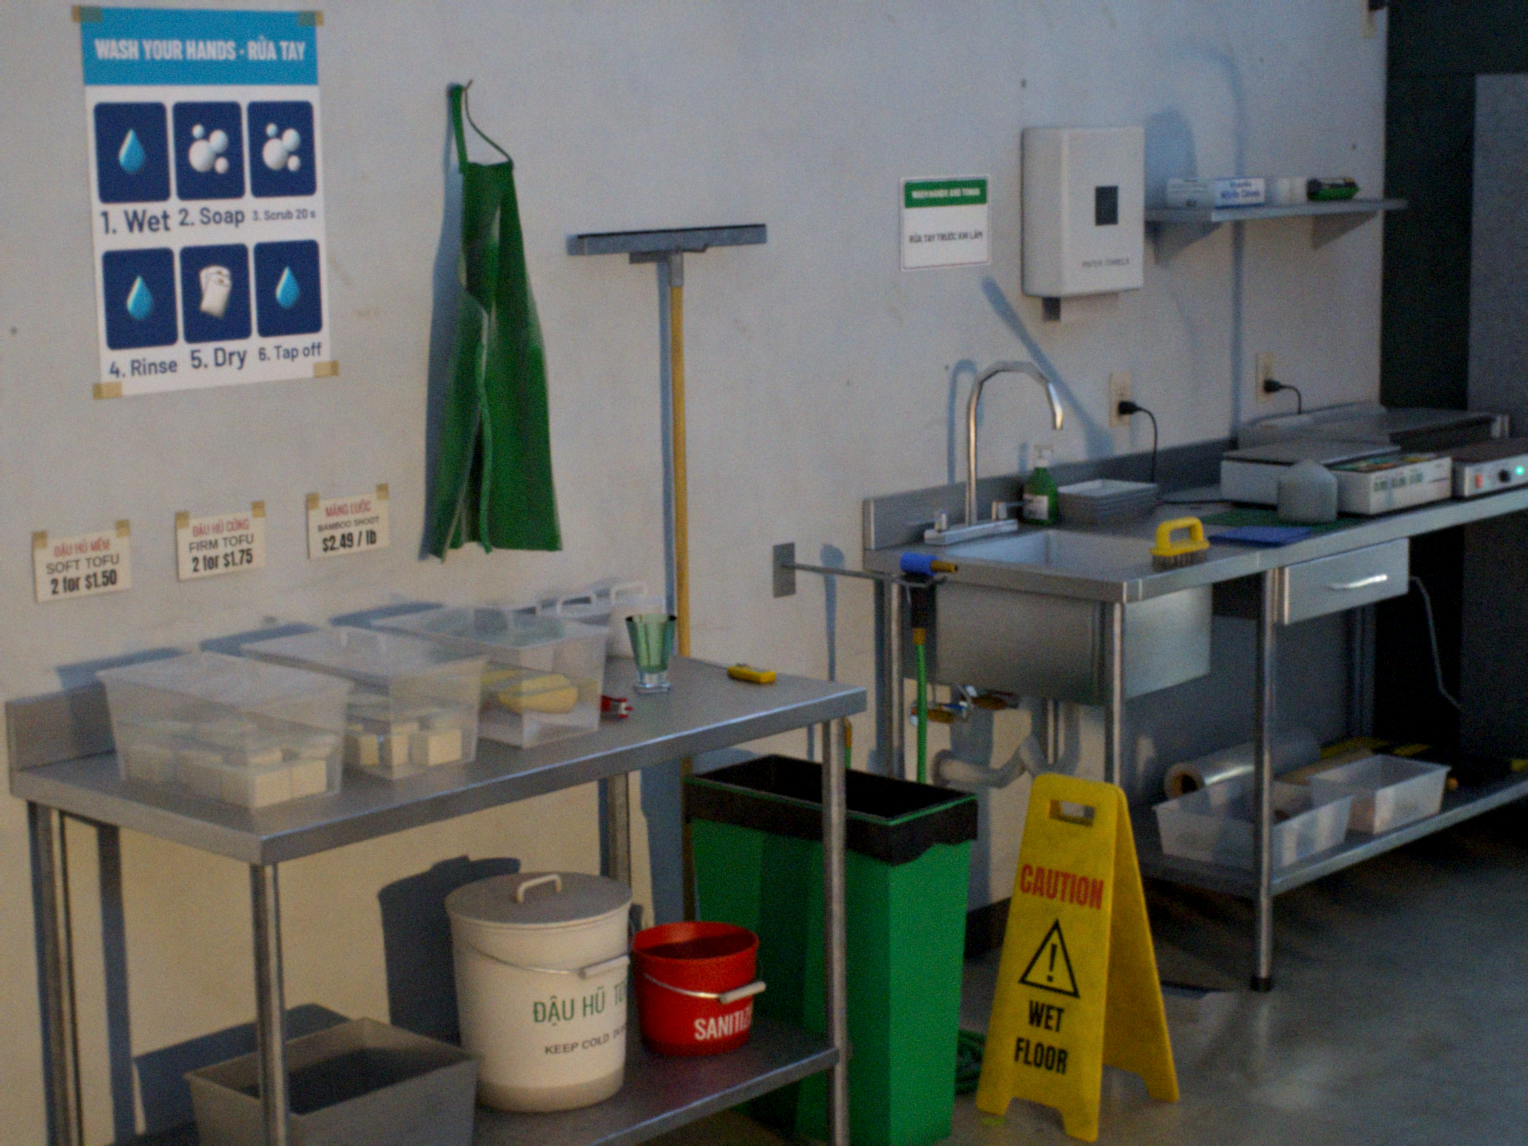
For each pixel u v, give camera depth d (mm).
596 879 4335
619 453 4737
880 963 4457
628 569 4781
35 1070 3981
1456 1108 4728
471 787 3753
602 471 4711
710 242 4764
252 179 4107
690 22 4761
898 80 5186
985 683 5136
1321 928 5780
